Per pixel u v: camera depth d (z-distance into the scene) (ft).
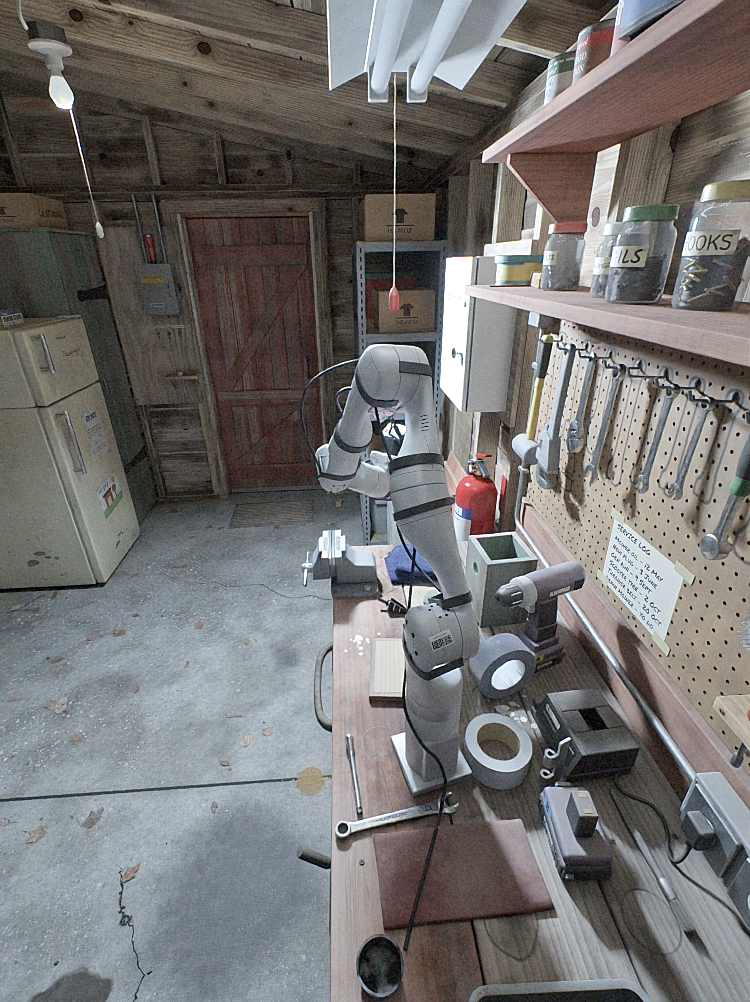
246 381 11.662
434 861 2.334
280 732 6.381
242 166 9.743
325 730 6.397
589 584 3.543
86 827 5.341
